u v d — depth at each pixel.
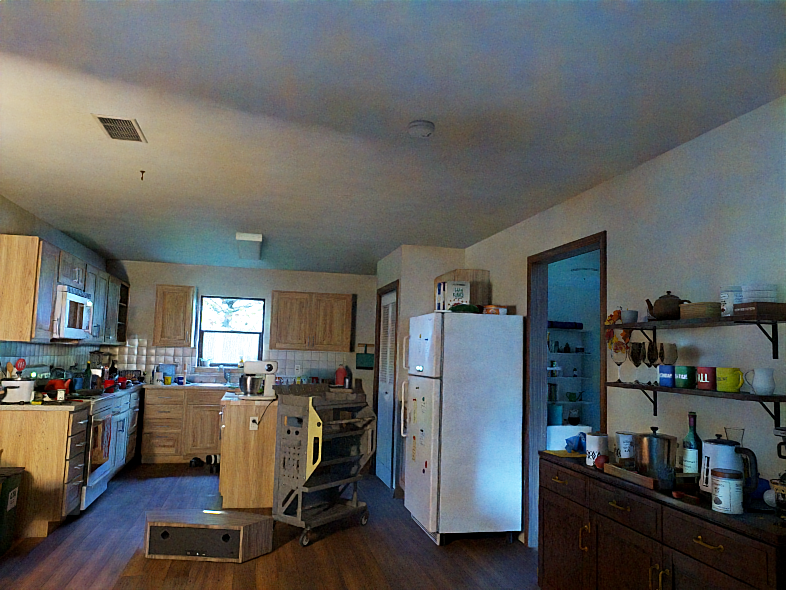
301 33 2.071
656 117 2.684
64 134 3.147
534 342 4.526
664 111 2.618
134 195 4.368
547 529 3.239
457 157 3.305
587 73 2.293
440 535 4.599
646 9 1.868
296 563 3.893
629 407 3.306
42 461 4.312
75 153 3.453
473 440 4.415
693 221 2.892
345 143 3.141
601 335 3.582
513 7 1.878
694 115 2.650
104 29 2.089
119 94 2.623
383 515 5.115
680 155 3.007
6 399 4.346
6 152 3.478
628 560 2.545
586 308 9.047
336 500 4.981
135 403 6.744
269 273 8.075
